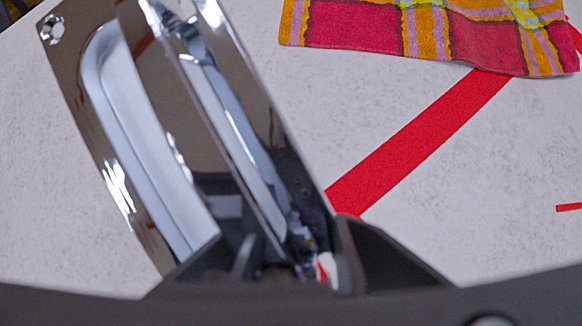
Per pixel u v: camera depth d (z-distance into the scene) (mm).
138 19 75
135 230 113
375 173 254
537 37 287
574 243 230
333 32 292
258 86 106
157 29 75
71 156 265
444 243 236
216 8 103
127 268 235
